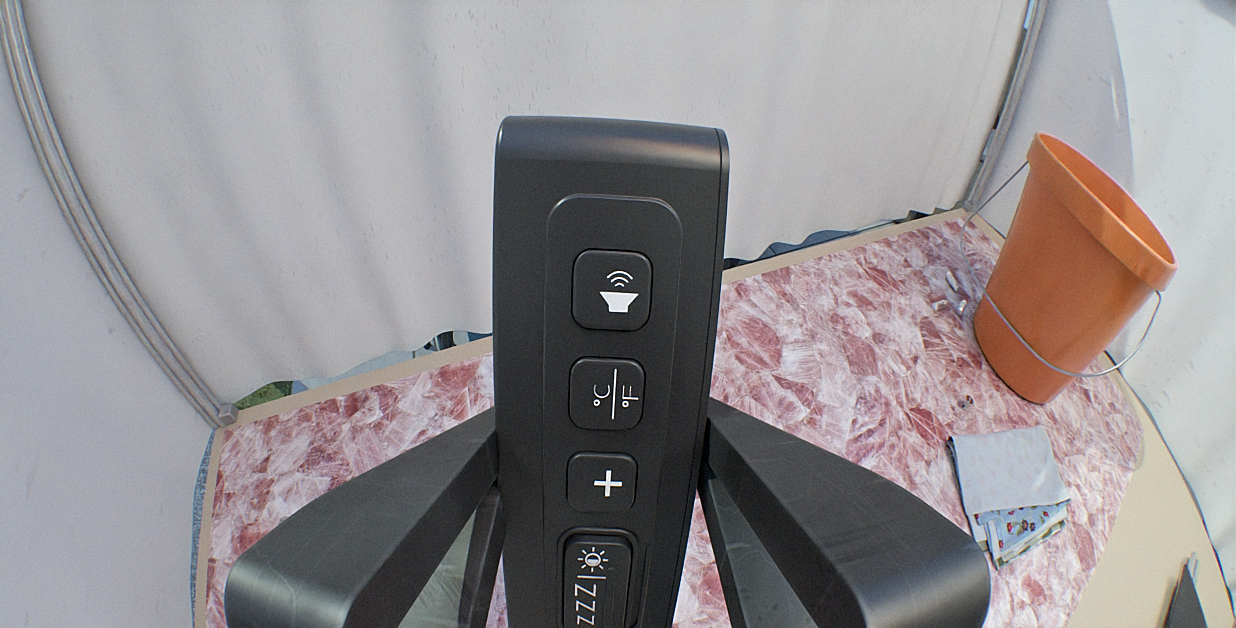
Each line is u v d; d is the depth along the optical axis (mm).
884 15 412
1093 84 373
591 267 76
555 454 85
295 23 241
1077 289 295
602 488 85
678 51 378
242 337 399
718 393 448
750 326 510
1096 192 339
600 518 88
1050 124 496
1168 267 182
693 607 311
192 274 326
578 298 77
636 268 76
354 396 445
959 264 601
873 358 473
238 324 387
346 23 261
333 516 51
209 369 388
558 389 82
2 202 105
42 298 161
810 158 526
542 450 85
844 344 489
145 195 254
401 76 312
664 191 75
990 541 302
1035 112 518
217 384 404
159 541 259
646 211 75
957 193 702
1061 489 299
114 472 224
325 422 421
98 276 237
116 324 261
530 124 74
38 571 97
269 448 394
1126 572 221
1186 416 262
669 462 86
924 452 386
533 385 82
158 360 316
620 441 84
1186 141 203
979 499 327
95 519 181
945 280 572
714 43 378
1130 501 278
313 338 421
